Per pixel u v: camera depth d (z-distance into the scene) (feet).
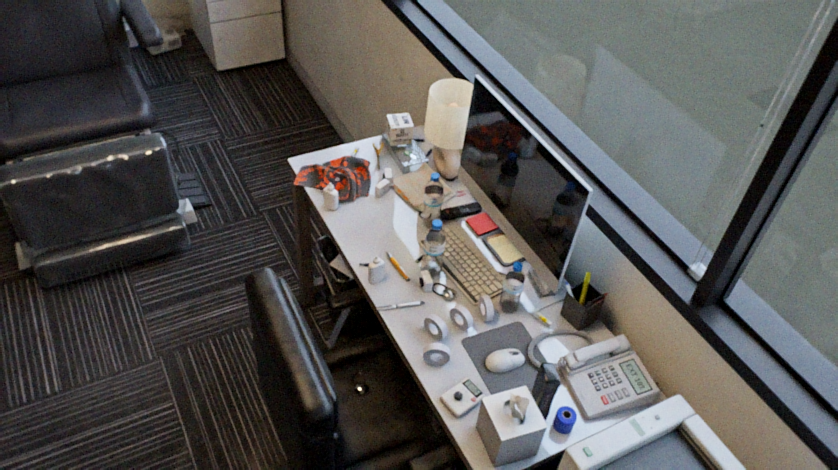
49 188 8.760
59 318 9.278
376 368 7.000
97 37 10.079
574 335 6.554
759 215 5.037
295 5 12.586
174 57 13.787
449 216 7.475
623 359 6.189
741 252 5.322
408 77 9.266
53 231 9.078
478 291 6.791
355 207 7.556
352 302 7.063
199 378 8.792
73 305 9.441
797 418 5.049
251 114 12.680
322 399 5.097
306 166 7.924
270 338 5.484
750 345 5.461
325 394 5.148
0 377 8.611
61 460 7.934
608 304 6.746
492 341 6.425
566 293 6.508
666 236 6.169
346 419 6.572
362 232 7.300
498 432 5.320
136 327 9.263
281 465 8.070
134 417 8.361
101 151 8.919
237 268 10.101
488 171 6.968
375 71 10.196
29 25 9.628
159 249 10.250
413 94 9.278
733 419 5.685
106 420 8.310
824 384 5.181
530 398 5.549
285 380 5.236
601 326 6.652
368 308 9.007
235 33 12.935
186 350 9.068
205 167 11.582
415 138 8.479
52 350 8.929
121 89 9.735
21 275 9.735
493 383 6.110
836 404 5.066
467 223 7.492
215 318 9.455
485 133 6.831
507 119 6.428
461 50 8.231
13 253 10.002
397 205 7.626
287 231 10.690
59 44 9.894
